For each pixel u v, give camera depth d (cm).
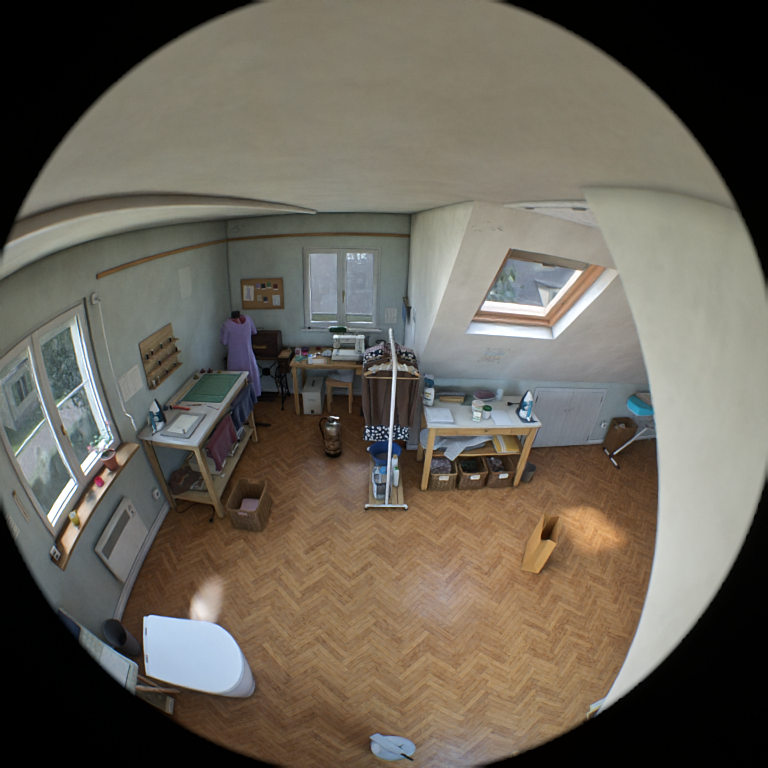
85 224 69.3
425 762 77.2
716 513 19.9
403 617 200.0
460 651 170.8
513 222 137.8
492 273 177.3
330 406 463.2
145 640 103.2
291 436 396.8
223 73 13.9
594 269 180.2
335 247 403.8
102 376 185.2
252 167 57.8
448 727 109.6
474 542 263.7
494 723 105.3
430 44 12.3
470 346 270.1
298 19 8.2
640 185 32.0
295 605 203.9
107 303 184.0
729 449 20.2
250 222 381.2
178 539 240.3
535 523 278.2
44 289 110.0
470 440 318.9
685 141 9.7
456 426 287.5
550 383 347.0
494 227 142.7
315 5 6.7
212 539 248.8
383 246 400.7
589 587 202.1
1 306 66.5
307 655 166.2
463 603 209.0
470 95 21.0
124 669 64.5
